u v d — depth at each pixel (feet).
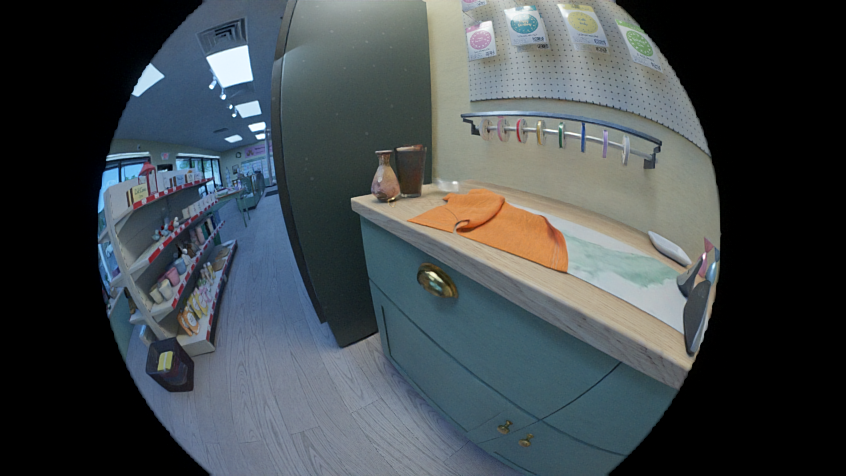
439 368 1.467
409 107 2.396
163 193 1.641
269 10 1.434
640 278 0.422
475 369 1.017
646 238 0.776
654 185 0.684
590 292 0.463
